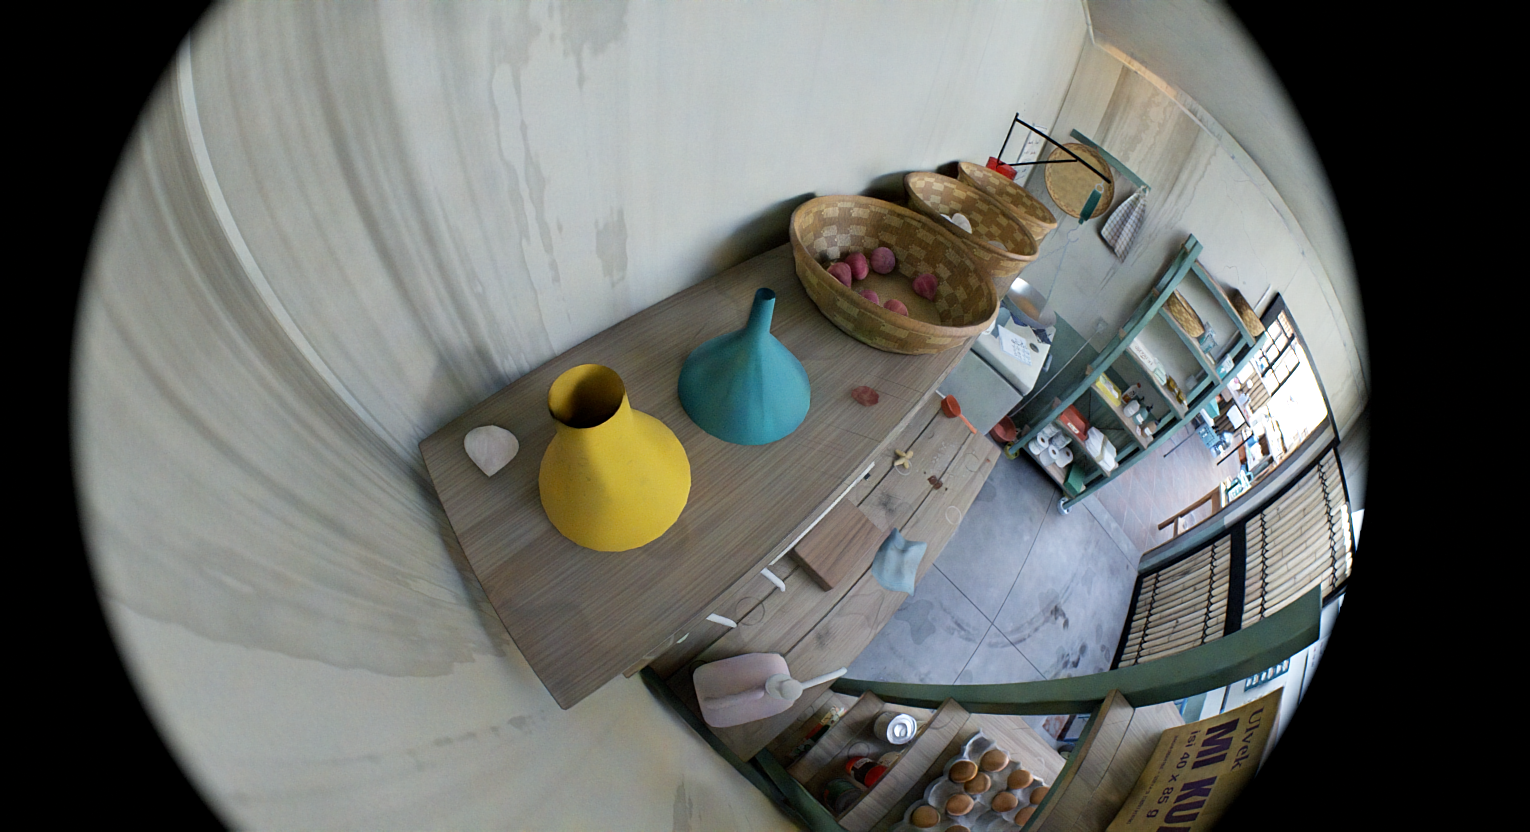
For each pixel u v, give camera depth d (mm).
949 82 453
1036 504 2057
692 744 552
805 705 787
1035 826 129
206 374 62
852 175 488
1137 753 134
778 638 884
